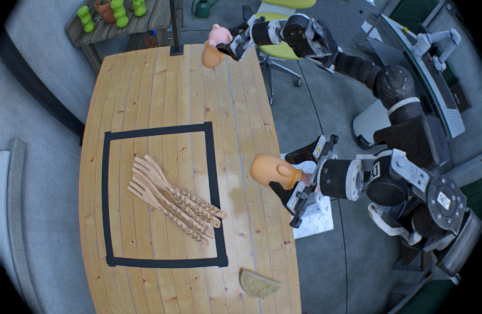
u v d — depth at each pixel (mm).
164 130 619
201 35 1892
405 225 173
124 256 461
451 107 1331
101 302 376
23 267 206
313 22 298
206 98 683
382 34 2882
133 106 634
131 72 685
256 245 534
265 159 356
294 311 460
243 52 390
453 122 1207
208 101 680
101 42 974
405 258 1151
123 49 1396
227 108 680
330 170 241
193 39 1855
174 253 493
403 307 763
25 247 280
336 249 1302
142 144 592
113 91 645
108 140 578
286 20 350
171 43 1461
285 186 335
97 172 535
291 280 502
